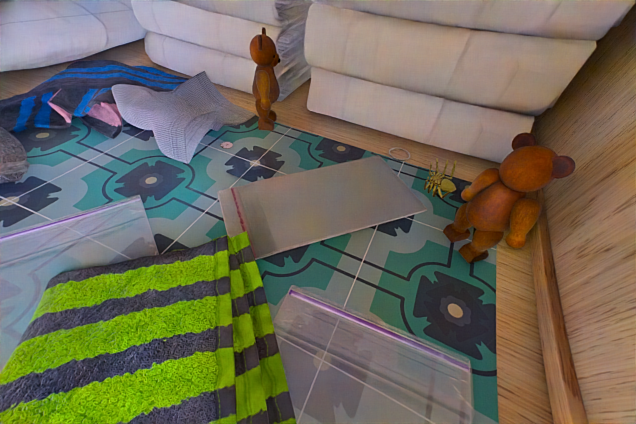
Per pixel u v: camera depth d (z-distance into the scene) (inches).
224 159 14.10
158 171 13.21
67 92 14.80
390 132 15.80
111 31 19.82
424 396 7.68
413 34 12.24
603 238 8.70
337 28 13.26
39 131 14.67
